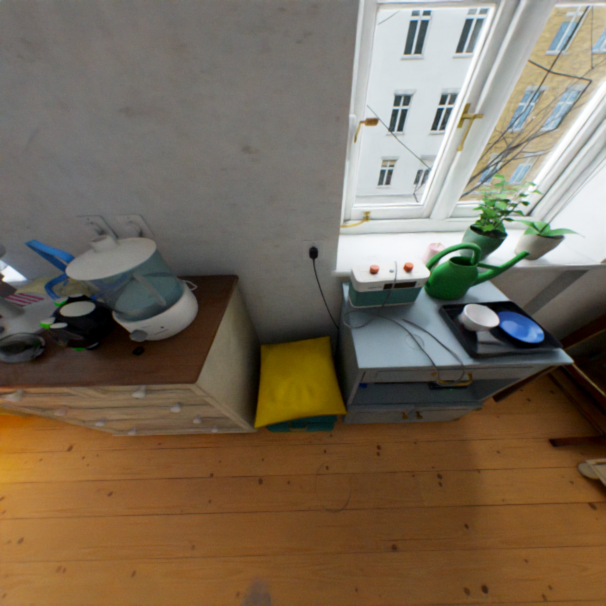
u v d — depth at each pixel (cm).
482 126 71.2
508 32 57.2
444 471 94.4
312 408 72.9
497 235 78.2
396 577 73.4
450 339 60.0
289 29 36.9
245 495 89.8
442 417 94.3
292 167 53.0
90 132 47.0
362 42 58.7
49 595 72.1
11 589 73.2
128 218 61.1
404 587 71.9
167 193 57.0
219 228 65.1
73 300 48.2
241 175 54.1
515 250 83.7
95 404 66.7
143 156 50.6
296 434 106.3
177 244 69.0
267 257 73.8
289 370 82.3
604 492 88.3
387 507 86.3
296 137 48.4
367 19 55.8
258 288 85.3
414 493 89.2
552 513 84.1
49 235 65.6
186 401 66.4
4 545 80.8
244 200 58.9
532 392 119.3
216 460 99.0
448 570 74.3
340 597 70.7
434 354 56.5
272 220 63.5
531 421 108.4
